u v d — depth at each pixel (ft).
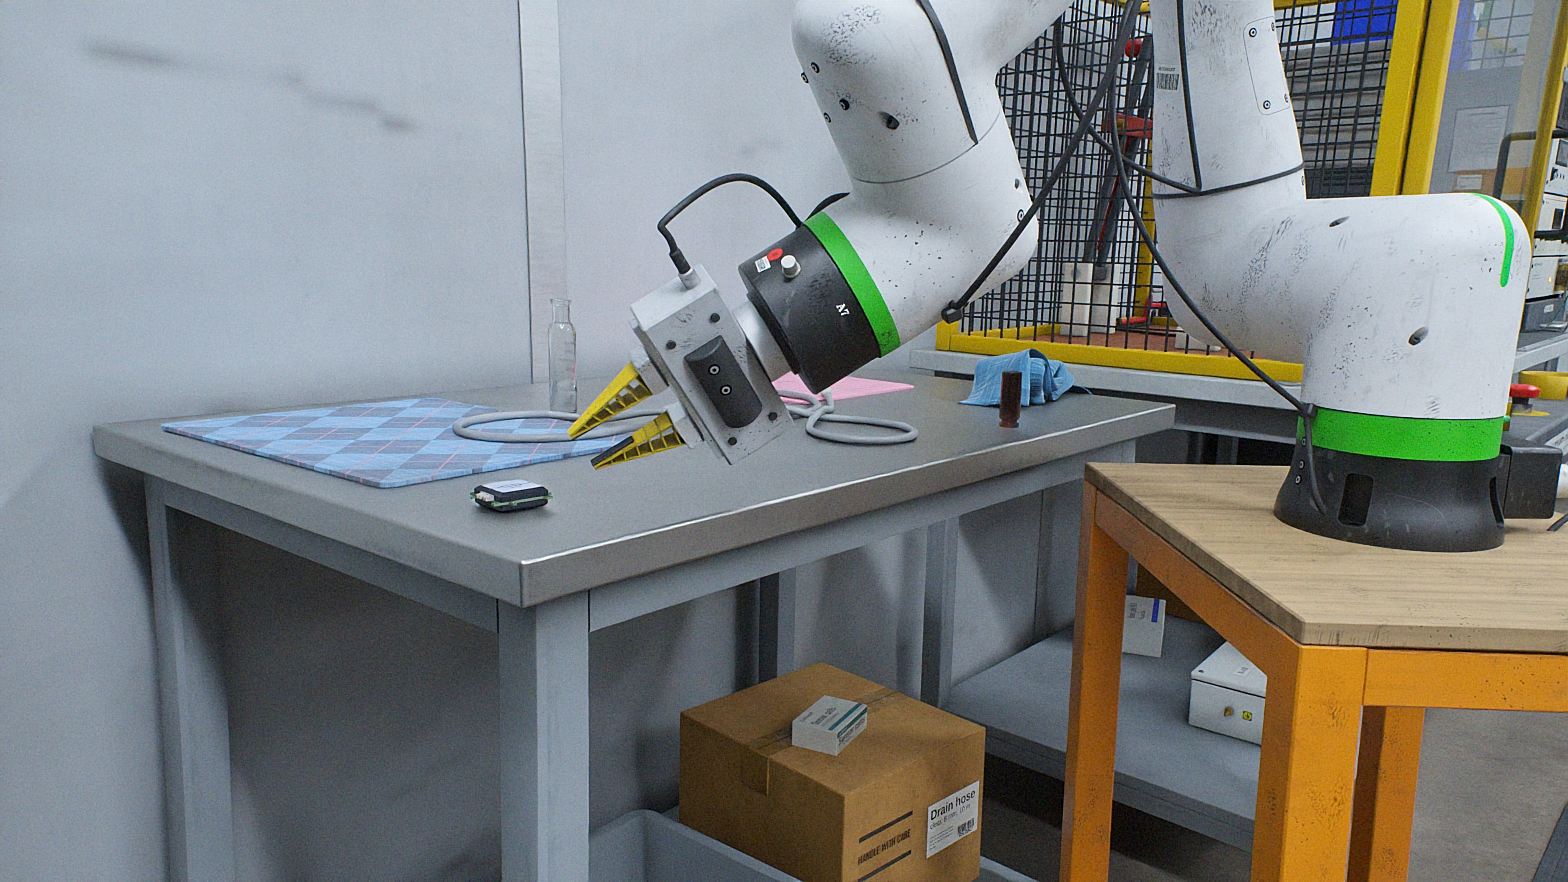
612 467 2.853
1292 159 3.164
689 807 4.747
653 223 4.797
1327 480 2.850
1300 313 2.919
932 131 2.148
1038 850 6.114
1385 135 4.605
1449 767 7.326
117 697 3.487
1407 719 3.784
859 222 2.315
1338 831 2.291
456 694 4.380
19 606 3.268
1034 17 2.172
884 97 2.098
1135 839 6.268
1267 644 2.371
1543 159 6.370
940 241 2.299
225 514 3.036
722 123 5.026
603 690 4.956
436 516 2.332
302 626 3.876
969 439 3.391
